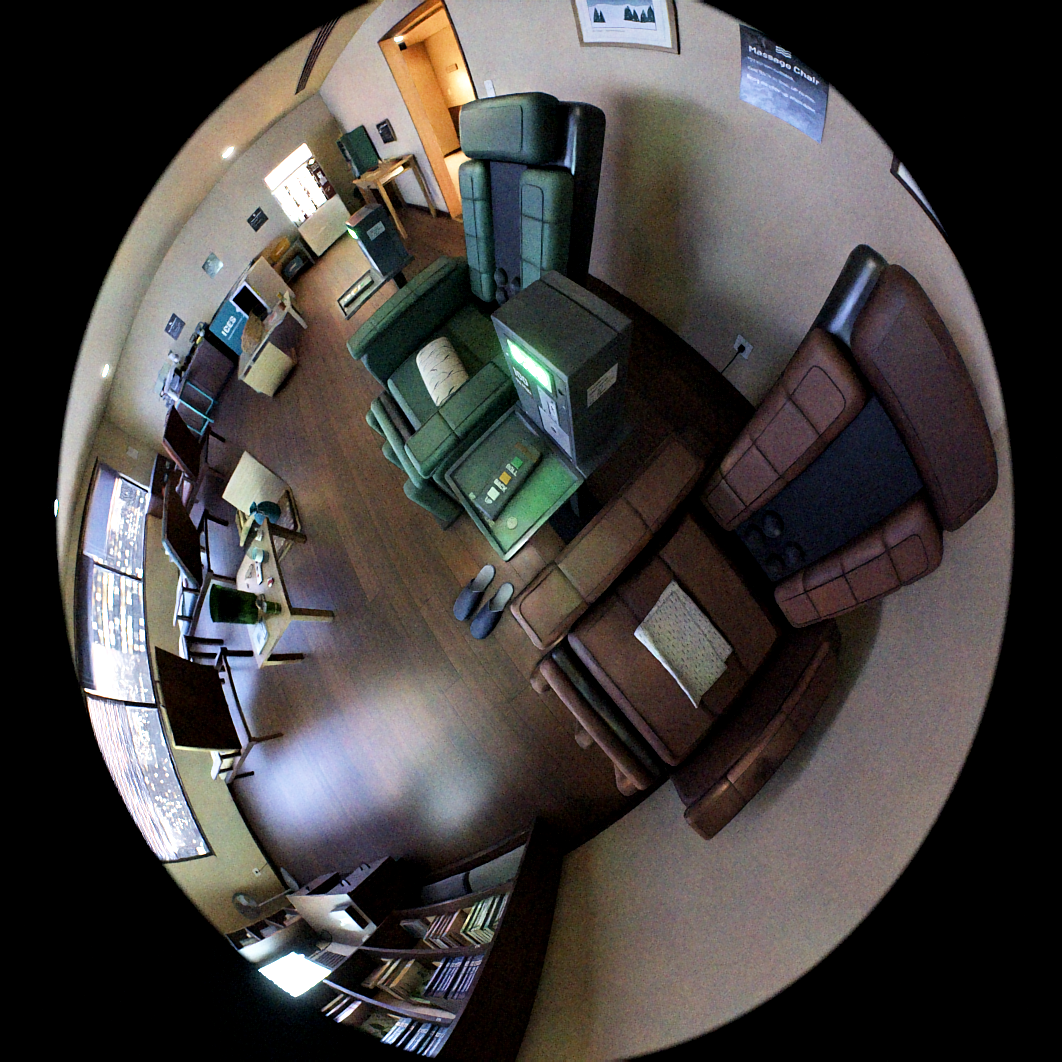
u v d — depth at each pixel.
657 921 0.342
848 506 0.397
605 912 0.480
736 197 0.556
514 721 1.175
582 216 0.627
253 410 2.166
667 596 0.769
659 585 0.782
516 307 0.419
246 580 1.218
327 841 1.104
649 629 0.748
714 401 1.325
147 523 1.604
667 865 0.530
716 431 1.291
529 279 0.799
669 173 0.679
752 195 0.498
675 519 0.822
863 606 0.579
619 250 1.246
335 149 1.763
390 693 1.290
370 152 1.701
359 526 1.523
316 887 0.712
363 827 1.121
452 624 1.315
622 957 0.269
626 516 0.646
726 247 0.764
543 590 0.643
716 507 0.722
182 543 1.187
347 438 1.690
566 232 0.644
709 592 0.750
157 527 1.831
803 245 0.475
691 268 0.990
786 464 0.474
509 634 1.264
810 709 0.450
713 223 0.726
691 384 1.365
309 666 1.402
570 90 0.541
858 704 0.379
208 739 0.746
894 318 0.132
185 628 1.314
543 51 0.360
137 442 1.503
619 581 0.820
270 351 1.710
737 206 0.583
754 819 0.440
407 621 1.355
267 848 1.085
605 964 0.266
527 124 0.382
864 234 0.222
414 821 1.108
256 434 2.033
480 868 0.868
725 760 0.537
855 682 0.440
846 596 0.428
